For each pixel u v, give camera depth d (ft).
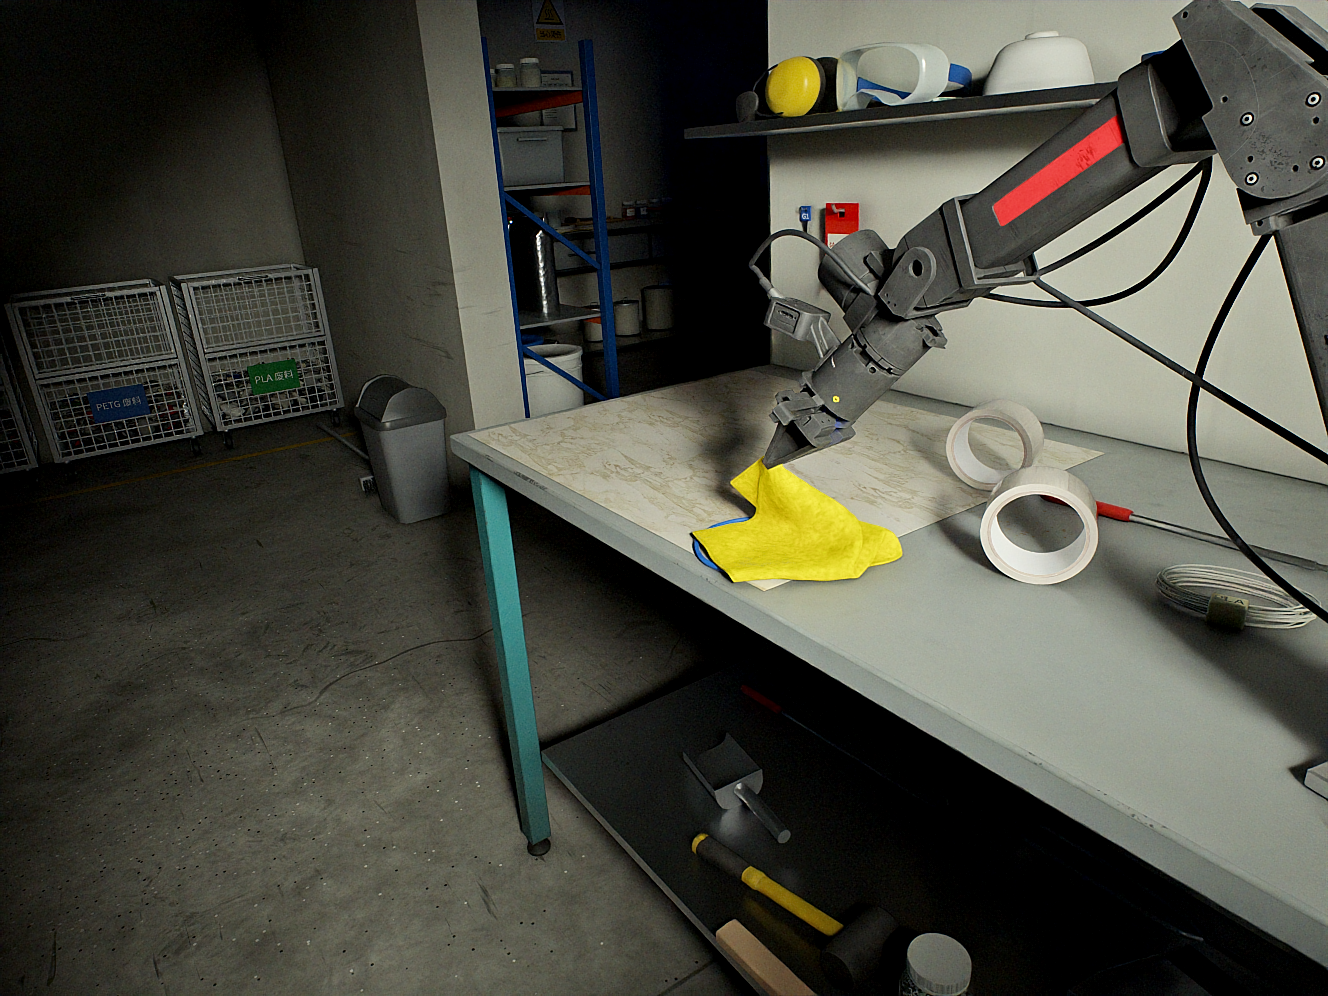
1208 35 1.464
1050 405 3.856
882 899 3.826
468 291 9.694
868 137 4.304
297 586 8.852
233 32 13.474
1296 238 1.474
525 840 5.295
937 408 4.232
